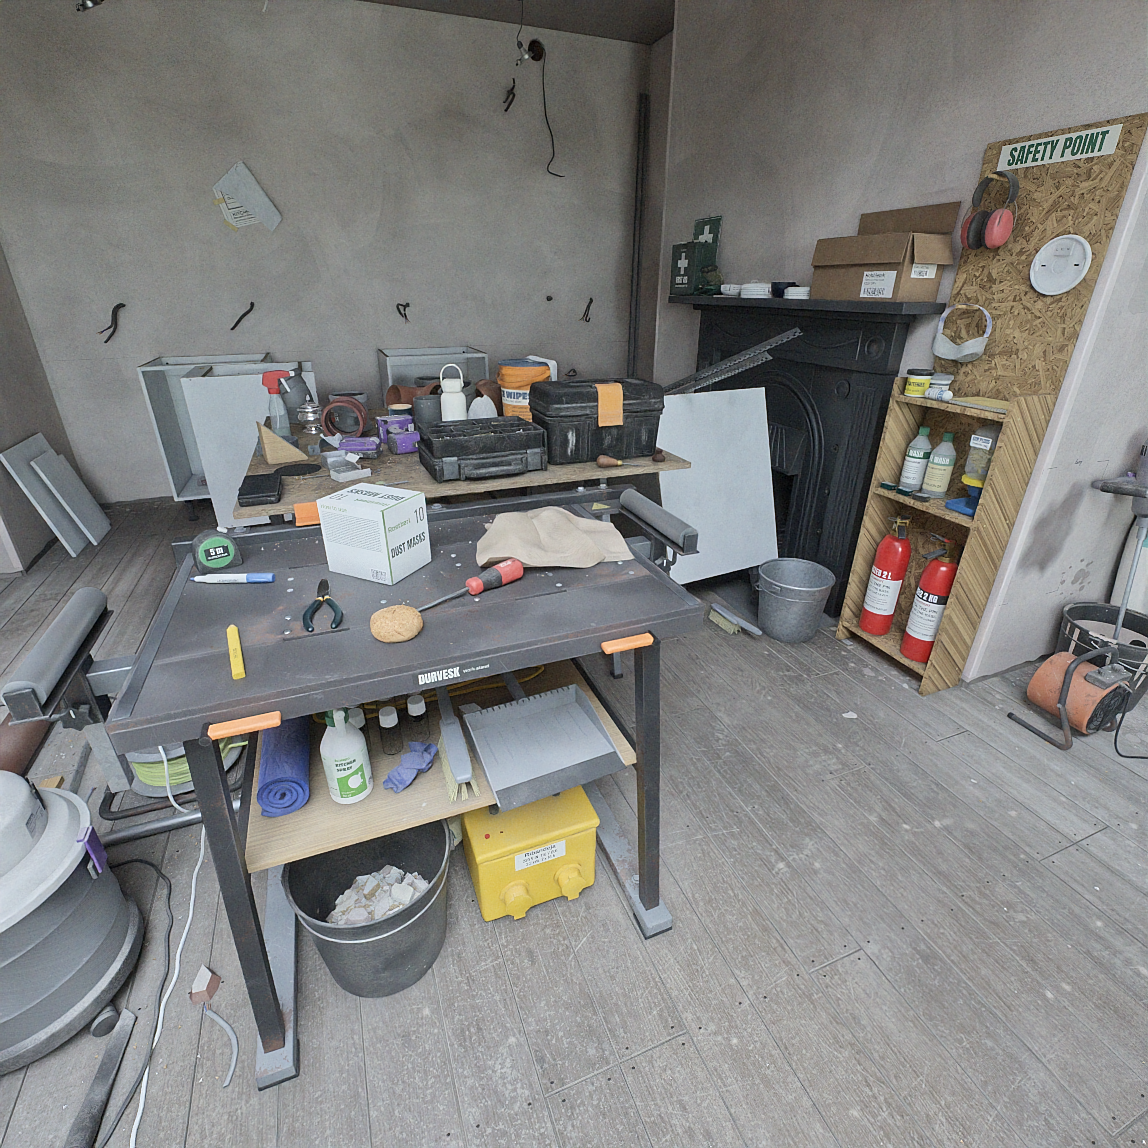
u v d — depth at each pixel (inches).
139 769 61.23
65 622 30.59
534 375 76.88
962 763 67.14
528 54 107.94
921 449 76.40
